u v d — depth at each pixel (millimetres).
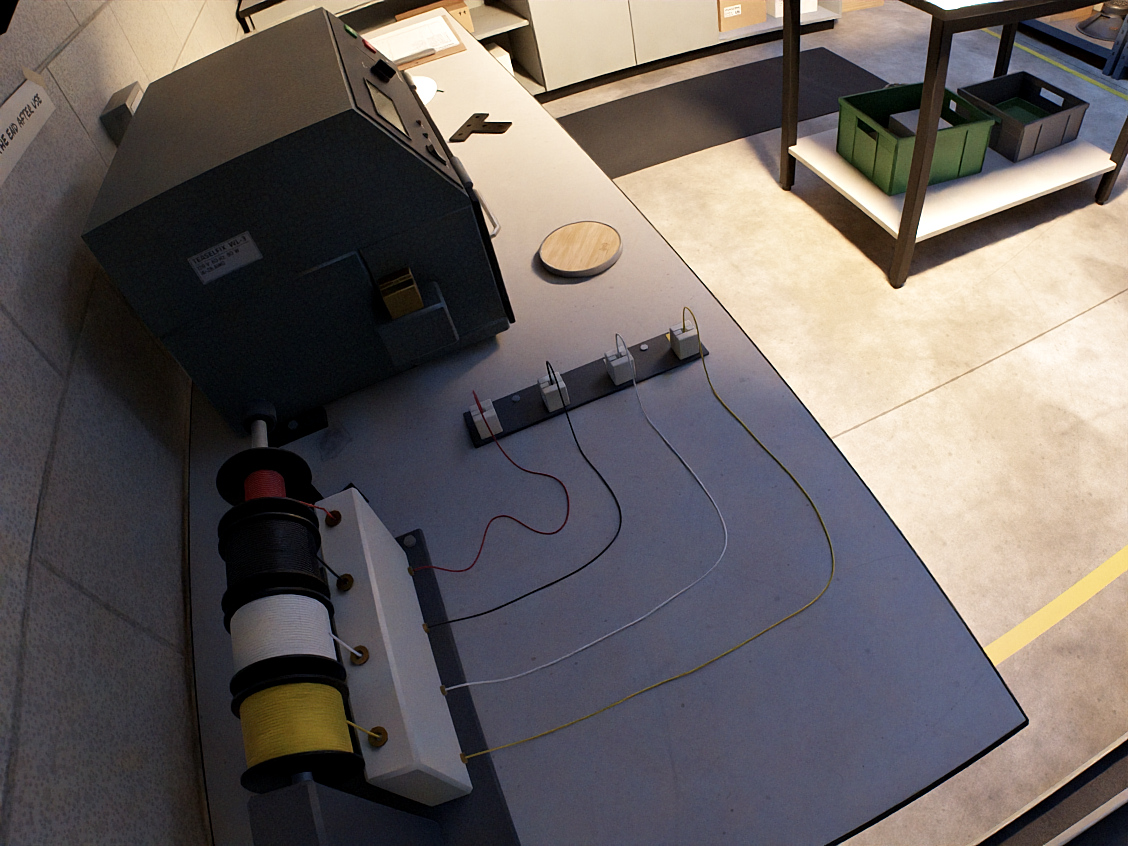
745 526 538
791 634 475
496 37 2986
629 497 576
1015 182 1772
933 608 461
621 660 489
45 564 425
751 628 484
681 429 610
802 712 438
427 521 598
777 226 2078
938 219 1714
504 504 594
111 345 649
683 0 2660
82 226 650
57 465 485
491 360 709
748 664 468
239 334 595
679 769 431
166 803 440
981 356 1615
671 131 2554
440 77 1240
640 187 2340
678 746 441
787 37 1756
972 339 1655
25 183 544
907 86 1846
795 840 385
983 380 1568
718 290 1938
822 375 1677
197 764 509
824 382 1662
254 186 501
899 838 1000
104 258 488
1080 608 1164
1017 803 977
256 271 557
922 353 1659
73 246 619
